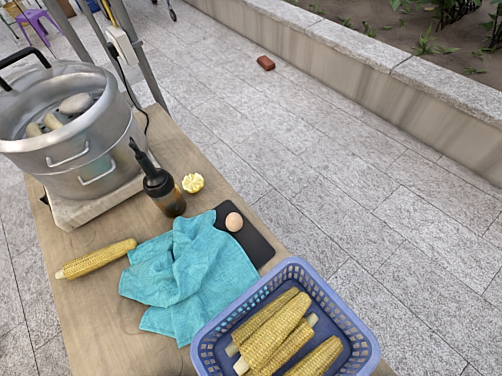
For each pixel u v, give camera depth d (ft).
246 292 1.630
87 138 1.764
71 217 2.151
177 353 1.707
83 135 1.733
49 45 9.958
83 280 2.042
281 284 1.891
